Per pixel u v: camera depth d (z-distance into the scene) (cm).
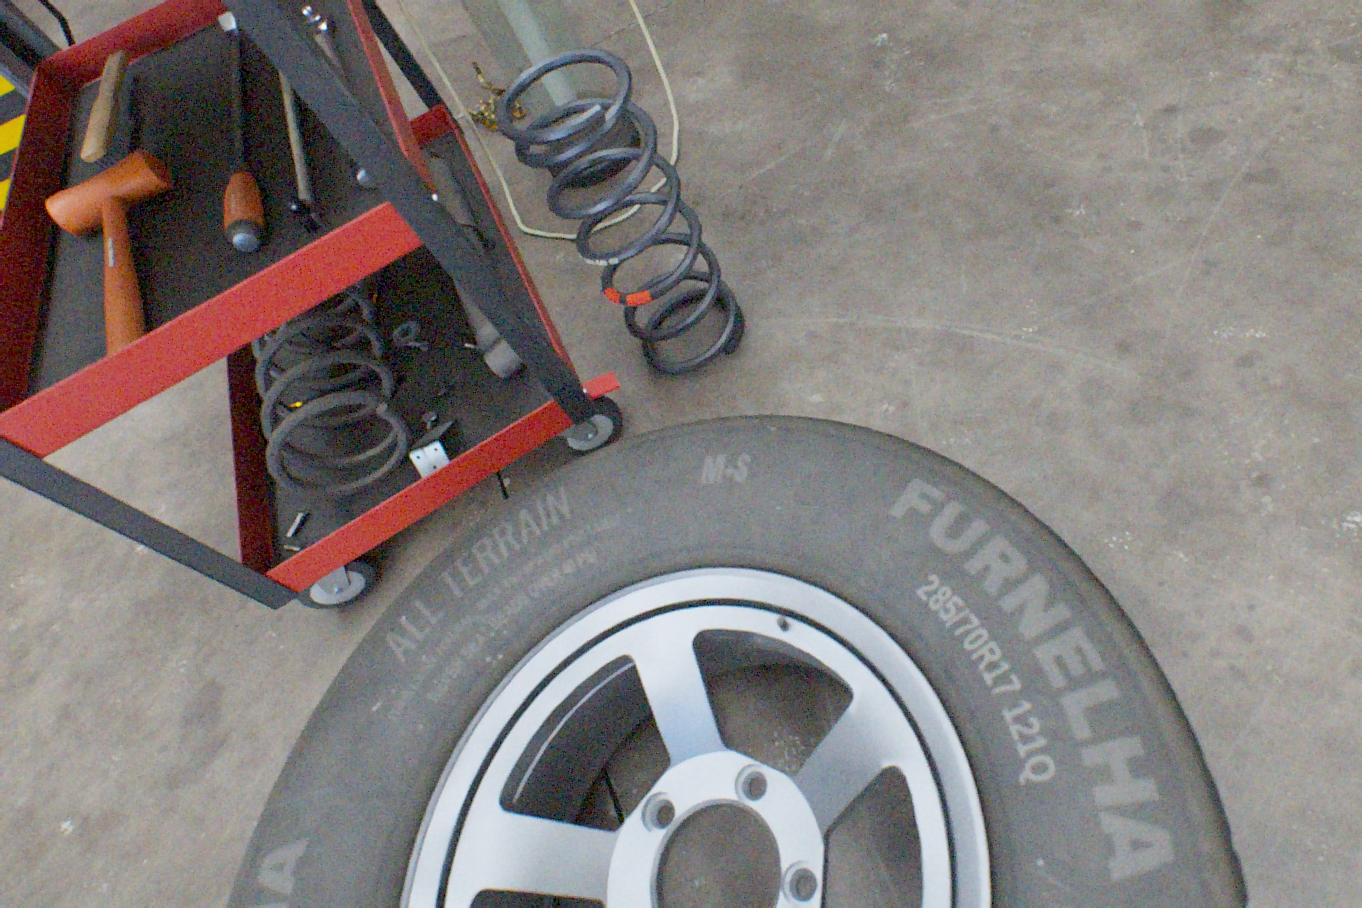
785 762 90.0
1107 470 100.9
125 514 84.1
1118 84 140.9
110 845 103.0
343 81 70.3
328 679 109.5
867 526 73.4
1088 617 65.0
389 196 77.3
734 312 125.3
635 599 78.2
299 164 93.7
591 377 130.1
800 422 83.0
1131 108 136.7
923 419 111.3
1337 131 123.4
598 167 156.8
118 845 102.7
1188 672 85.7
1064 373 110.3
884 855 82.6
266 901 66.5
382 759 71.6
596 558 79.1
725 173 151.7
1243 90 133.1
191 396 151.0
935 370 115.5
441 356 121.2
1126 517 96.9
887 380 116.4
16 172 102.3
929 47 159.6
